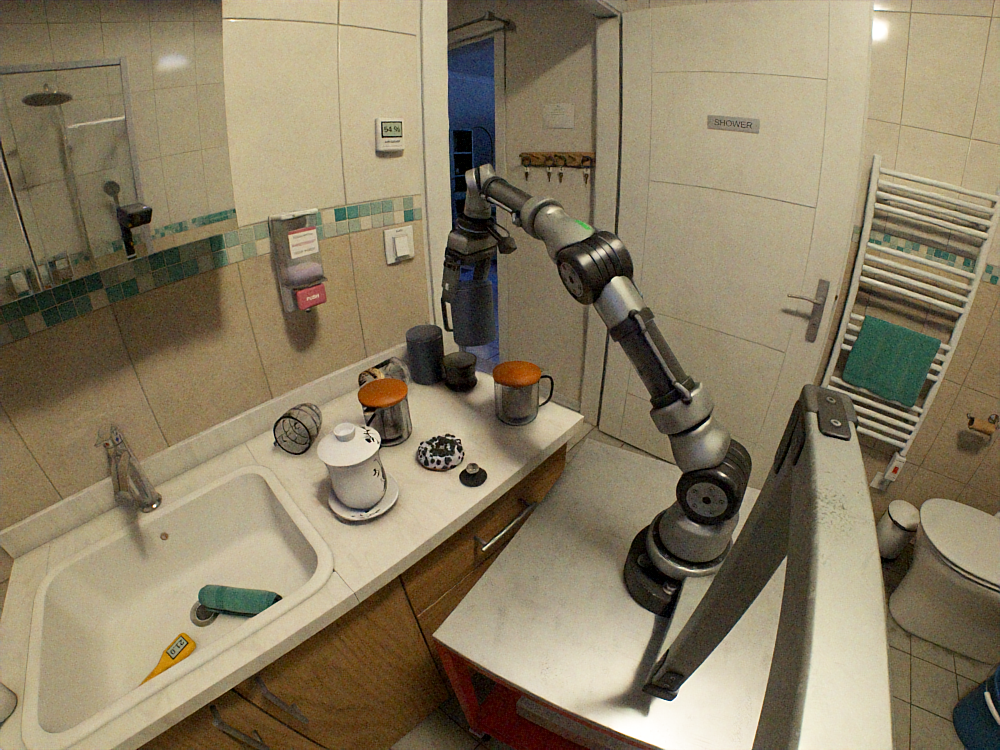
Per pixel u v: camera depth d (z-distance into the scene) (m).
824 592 0.086
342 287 0.836
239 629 0.370
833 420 0.157
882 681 0.057
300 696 0.455
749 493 0.709
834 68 0.835
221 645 0.344
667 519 0.505
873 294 1.125
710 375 1.608
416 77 0.776
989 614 0.627
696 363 1.637
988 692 0.497
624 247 0.454
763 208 1.218
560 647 0.470
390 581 0.555
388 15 0.655
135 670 0.365
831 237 1.079
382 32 0.665
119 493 0.389
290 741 0.454
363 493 0.552
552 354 2.348
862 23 0.705
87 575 0.402
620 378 1.949
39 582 0.337
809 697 0.061
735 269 1.380
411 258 0.956
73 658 0.300
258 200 0.627
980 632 0.665
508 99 1.871
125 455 0.463
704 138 1.261
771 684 0.081
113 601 0.431
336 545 0.525
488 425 0.802
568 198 1.897
